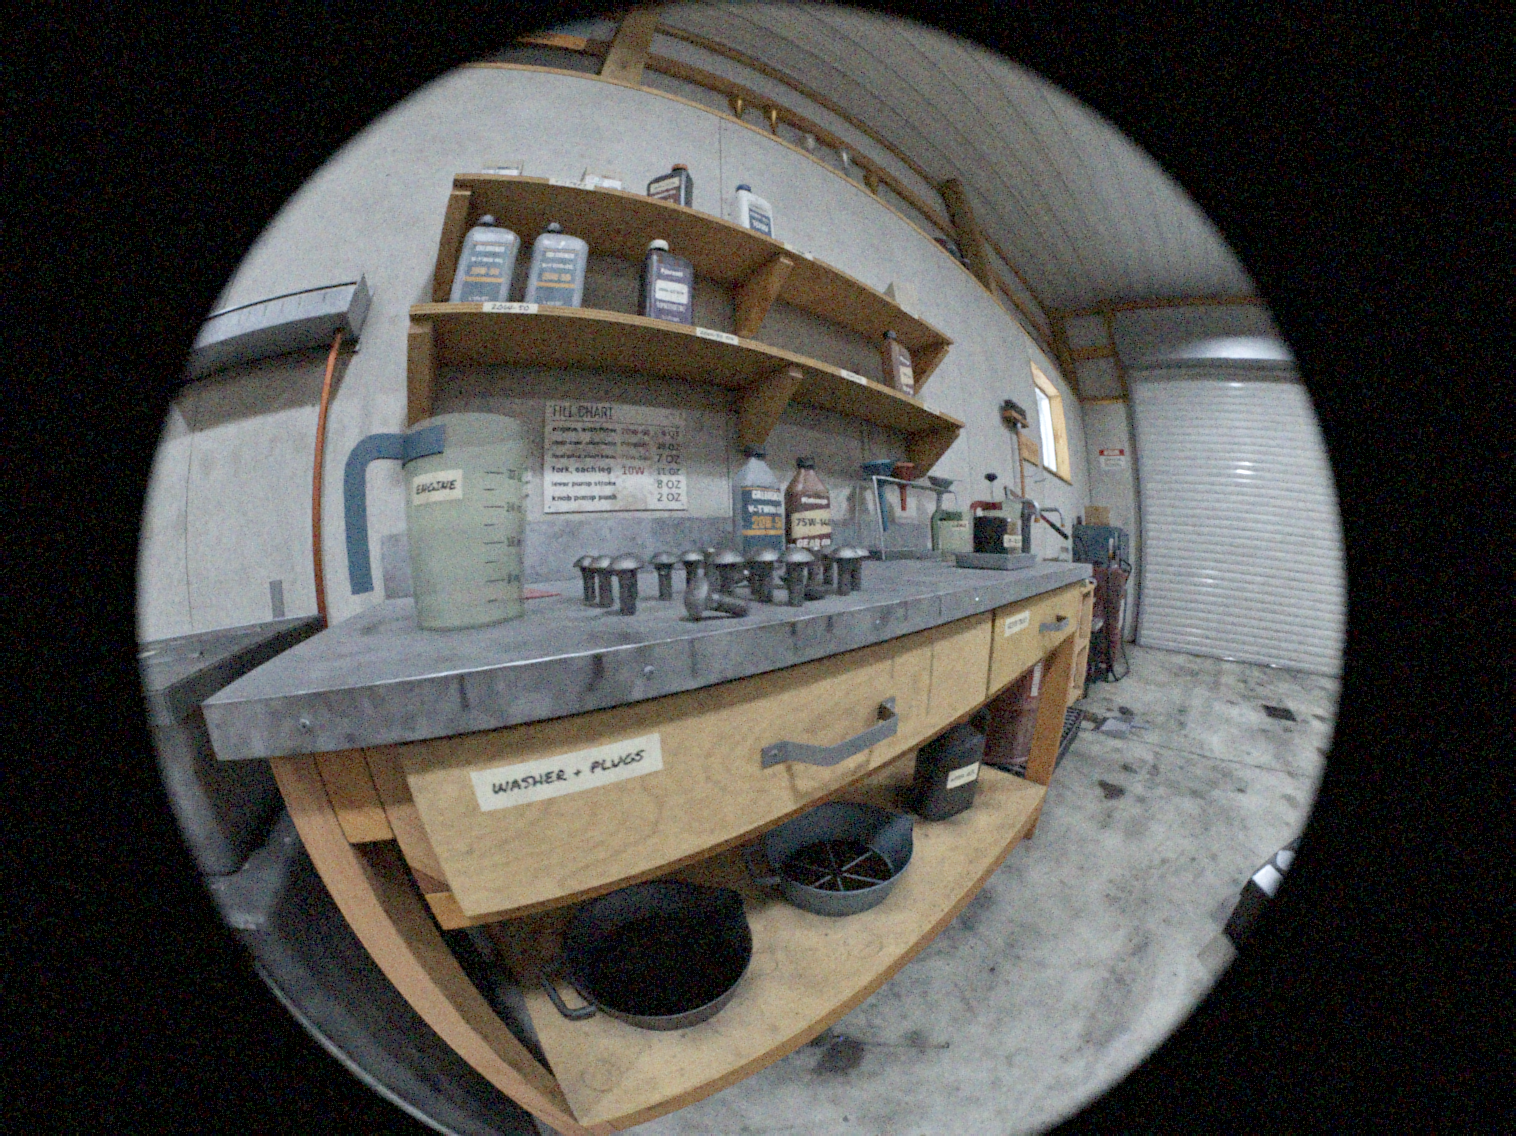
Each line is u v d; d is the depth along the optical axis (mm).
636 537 841
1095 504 3330
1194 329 1681
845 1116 350
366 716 150
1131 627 3117
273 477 407
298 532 458
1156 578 2800
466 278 443
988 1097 303
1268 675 1548
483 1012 243
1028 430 2091
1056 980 525
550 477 730
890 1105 355
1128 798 1089
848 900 688
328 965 137
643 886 719
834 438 1133
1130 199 1118
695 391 882
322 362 424
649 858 266
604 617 327
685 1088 336
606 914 666
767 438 1005
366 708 150
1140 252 1620
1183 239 1122
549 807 224
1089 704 2008
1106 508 2633
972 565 745
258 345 286
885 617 356
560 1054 365
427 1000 171
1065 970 541
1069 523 2763
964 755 972
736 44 792
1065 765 1455
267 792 197
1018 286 2653
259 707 110
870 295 913
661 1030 444
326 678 151
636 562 320
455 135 397
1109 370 2931
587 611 362
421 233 464
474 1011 222
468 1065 248
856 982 540
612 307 744
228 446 323
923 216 1730
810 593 377
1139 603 2971
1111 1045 275
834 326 1103
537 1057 449
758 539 763
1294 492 1296
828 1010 491
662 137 693
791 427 1044
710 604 295
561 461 738
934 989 629
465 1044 182
